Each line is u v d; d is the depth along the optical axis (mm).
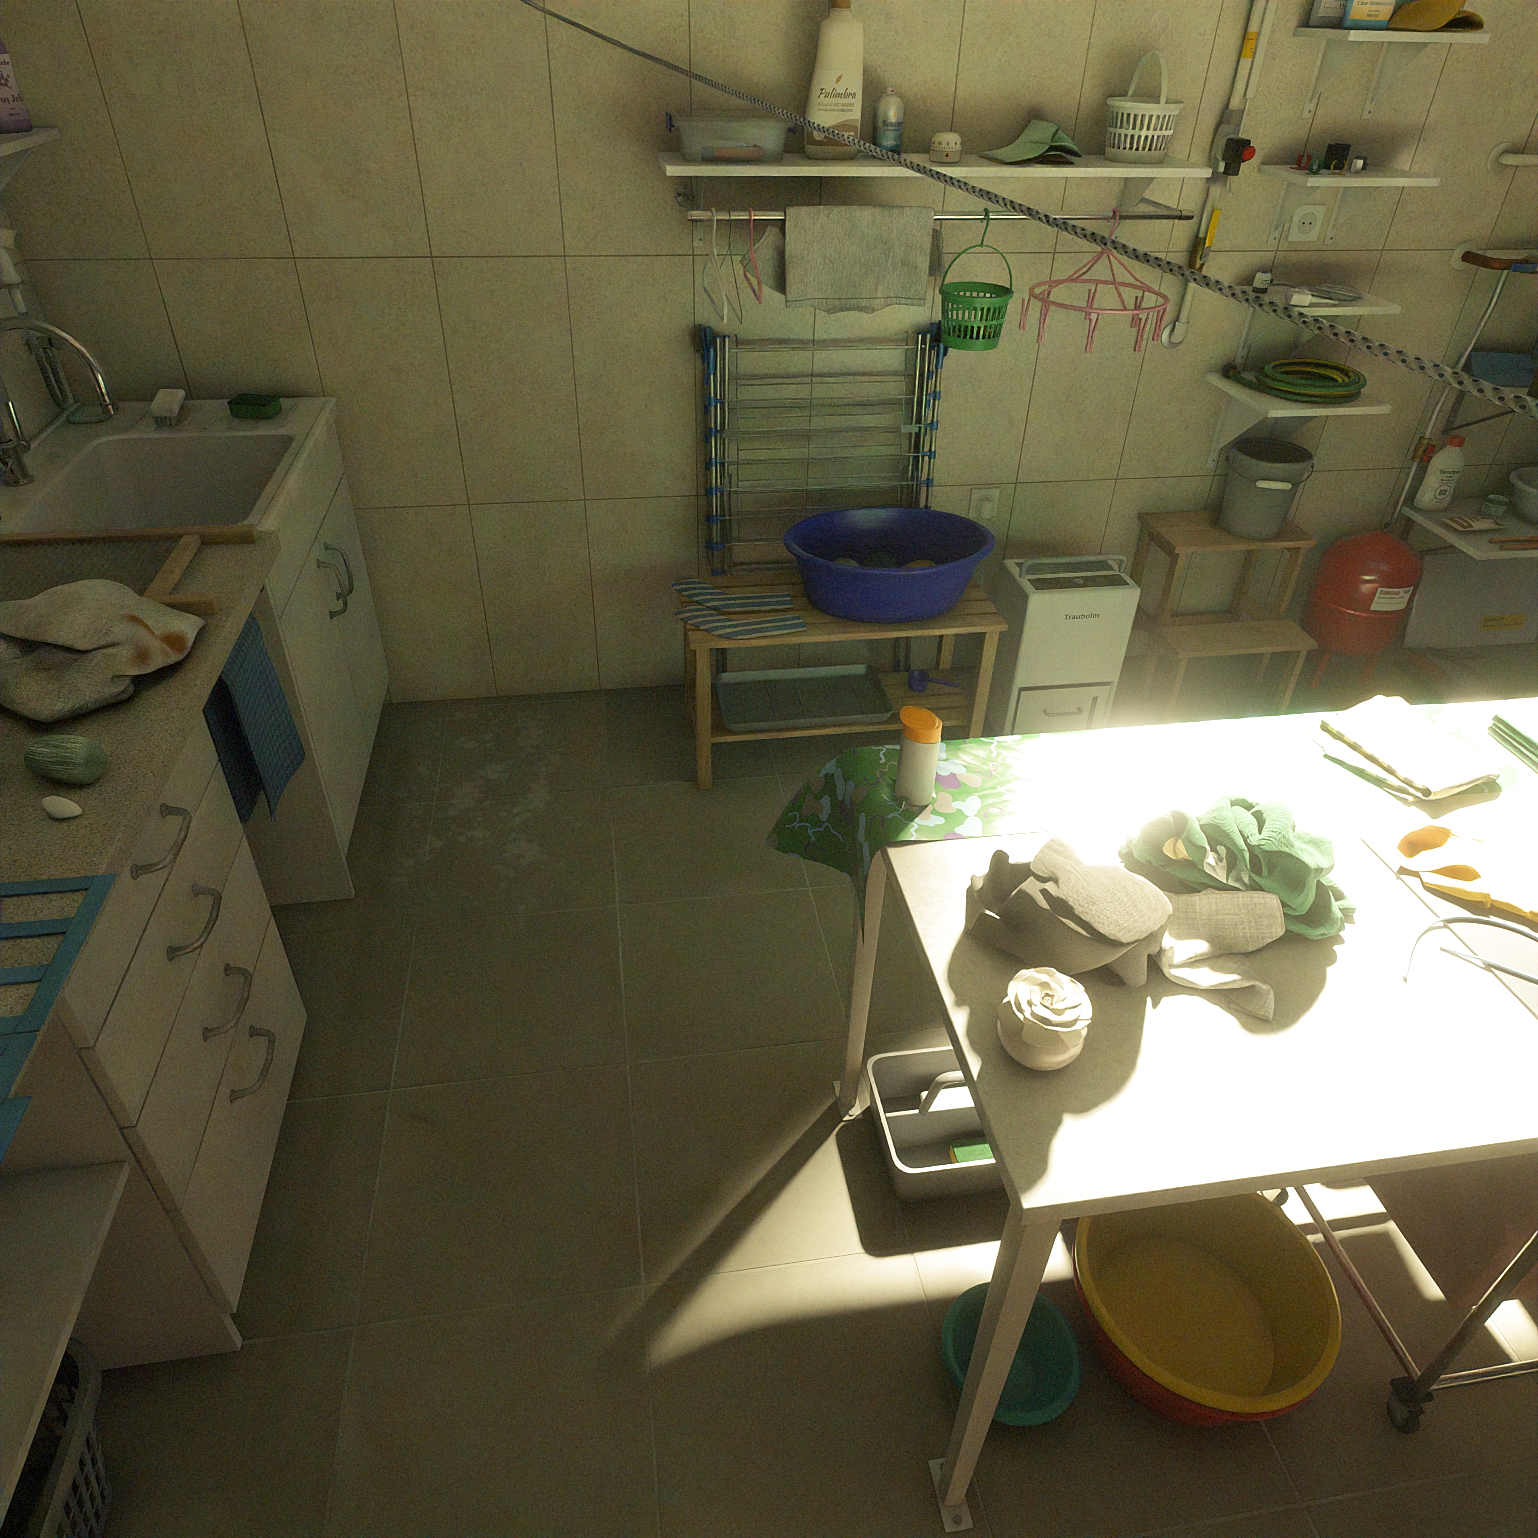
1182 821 1349
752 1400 1606
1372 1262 1805
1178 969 1248
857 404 2806
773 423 2823
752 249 2307
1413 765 1573
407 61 2246
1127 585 2789
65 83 2178
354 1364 1635
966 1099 1999
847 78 2271
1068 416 2942
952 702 2946
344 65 2233
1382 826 1480
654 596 3063
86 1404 1340
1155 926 1175
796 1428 1577
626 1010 2213
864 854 1466
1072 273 2455
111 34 2144
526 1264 1769
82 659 1397
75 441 2315
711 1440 1561
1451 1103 1108
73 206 2302
